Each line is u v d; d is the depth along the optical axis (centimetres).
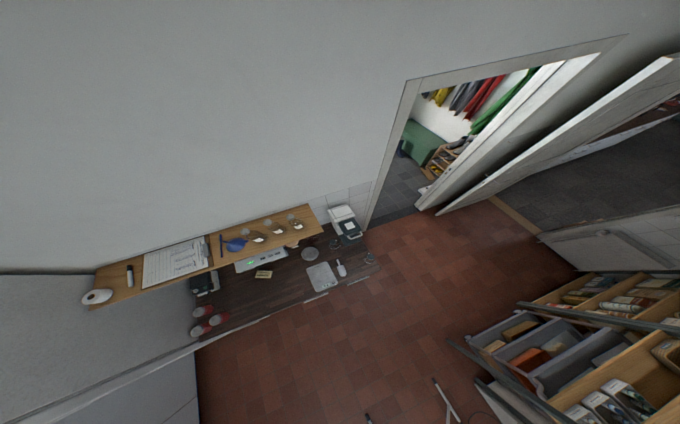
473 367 162.1
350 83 46.6
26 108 30.3
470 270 208.4
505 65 59.6
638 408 84.1
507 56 57.1
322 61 39.7
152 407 122.4
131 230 68.6
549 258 213.1
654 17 64.9
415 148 290.4
